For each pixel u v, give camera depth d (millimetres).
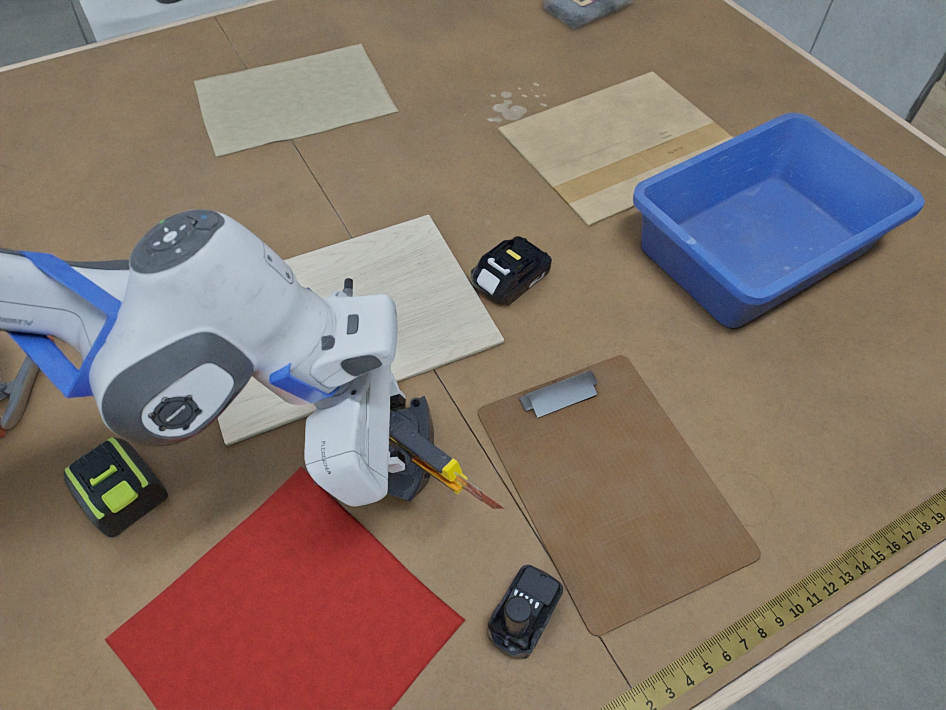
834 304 1041
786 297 1028
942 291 1055
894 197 1042
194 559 820
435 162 1223
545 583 773
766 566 815
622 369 970
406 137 1262
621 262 1089
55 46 2827
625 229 1130
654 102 1314
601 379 961
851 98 1330
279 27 1469
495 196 1174
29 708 729
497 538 835
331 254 1087
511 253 1045
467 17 1492
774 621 780
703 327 1016
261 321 523
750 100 1326
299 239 1117
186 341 501
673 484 871
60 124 1283
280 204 1163
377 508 856
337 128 1277
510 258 1031
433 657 758
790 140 1147
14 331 552
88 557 821
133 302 494
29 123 1285
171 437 526
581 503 857
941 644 1517
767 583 804
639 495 863
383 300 597
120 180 1196
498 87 1349
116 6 1516
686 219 1136
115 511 798
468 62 1397
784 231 1123
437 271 1067
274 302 526
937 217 1146
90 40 2852
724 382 962
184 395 509
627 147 1240
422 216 1147
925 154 1236
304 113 1300
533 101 1324
